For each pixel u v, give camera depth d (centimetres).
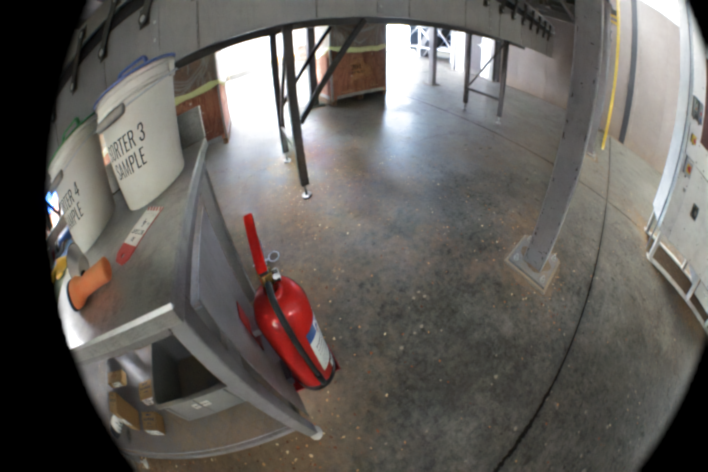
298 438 60.0
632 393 37.0
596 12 49.0
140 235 21.0
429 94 458.1
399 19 248.4
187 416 32.4
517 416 62.5
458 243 146.2
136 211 25.9
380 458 57.1
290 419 43.7
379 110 363.7
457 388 78.8
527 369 78.6
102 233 18.7
